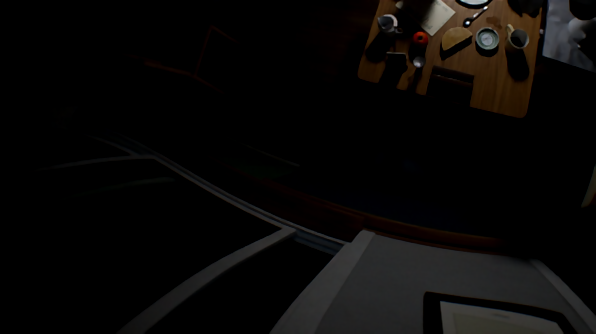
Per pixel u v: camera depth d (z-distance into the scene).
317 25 2.157
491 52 1.246
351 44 2.099
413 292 0.510
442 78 1.185
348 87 2.017
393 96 1.981
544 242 0.863
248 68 2.106
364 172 1.344
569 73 1.801
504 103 1.184
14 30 1.598
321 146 1.469
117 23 2.375
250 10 2.241
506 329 0.389
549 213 1.323
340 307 0.395
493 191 1.351
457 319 0.400
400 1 1.333
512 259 0.803
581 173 1.326
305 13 2.192
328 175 1.397
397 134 1.359
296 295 1.611
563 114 1.861
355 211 0.952
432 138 1.367
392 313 0.410
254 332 1.549
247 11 2.241
